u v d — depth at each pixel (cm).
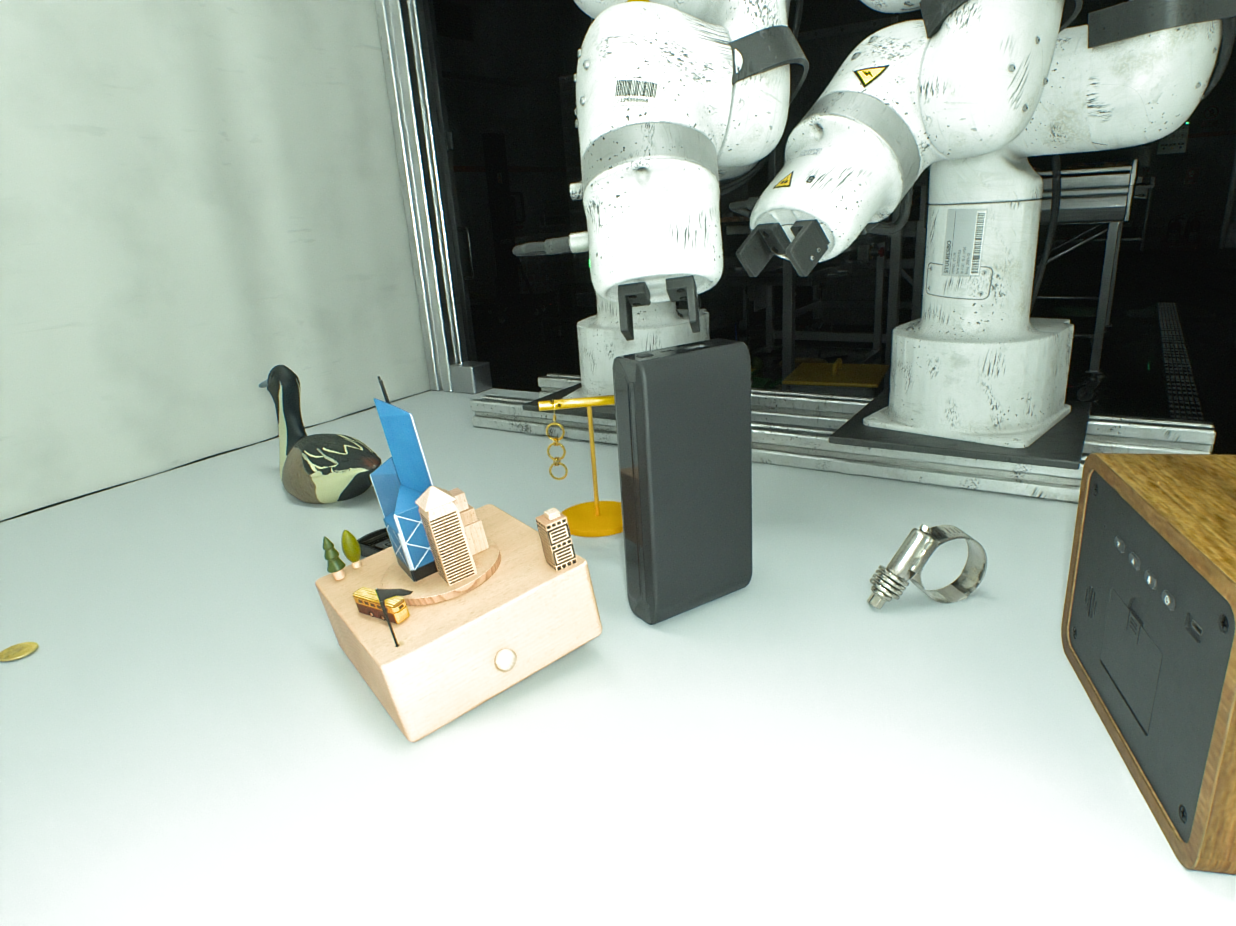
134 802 32.3
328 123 87.9
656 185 41.2
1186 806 26.3
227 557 55.8
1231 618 23.7
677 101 41.1
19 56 63.1
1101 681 34.0
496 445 78.7
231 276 80.3
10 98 63.1
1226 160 1039.8
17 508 66.9
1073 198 347.9
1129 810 28.9
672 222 41.0
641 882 27.0
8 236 64.1
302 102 84.8
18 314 65.3
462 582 37.5
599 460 72.1
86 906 27.4
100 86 68.3
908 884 26.3
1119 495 32.4
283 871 28.4
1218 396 380.5
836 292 583.5
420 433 84.7
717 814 29.8
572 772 32.5
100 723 37.7
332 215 89.7
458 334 103.1
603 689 38.0
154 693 39.9
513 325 758.6
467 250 817.4
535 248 44.8
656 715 35.8
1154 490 30.6
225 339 80.7
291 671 41.1
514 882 27.4
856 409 74.9
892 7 47.9
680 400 39.7
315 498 64.2
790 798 30.4
